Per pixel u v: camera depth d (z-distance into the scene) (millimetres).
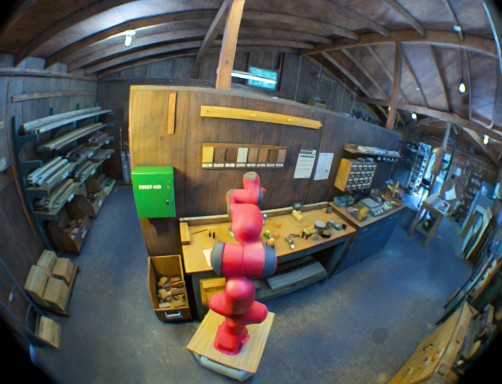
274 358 1016
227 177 1466
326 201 2099
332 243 1542
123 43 1723
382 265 2169
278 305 1604
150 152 1154
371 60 3018
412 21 1104
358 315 1414
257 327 807
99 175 3246
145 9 1126
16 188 690
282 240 1410
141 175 1063
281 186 1722
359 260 2154
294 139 1583
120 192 3127
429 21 968
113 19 1034
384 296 1610
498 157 1693
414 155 5235
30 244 779
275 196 1739
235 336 664
